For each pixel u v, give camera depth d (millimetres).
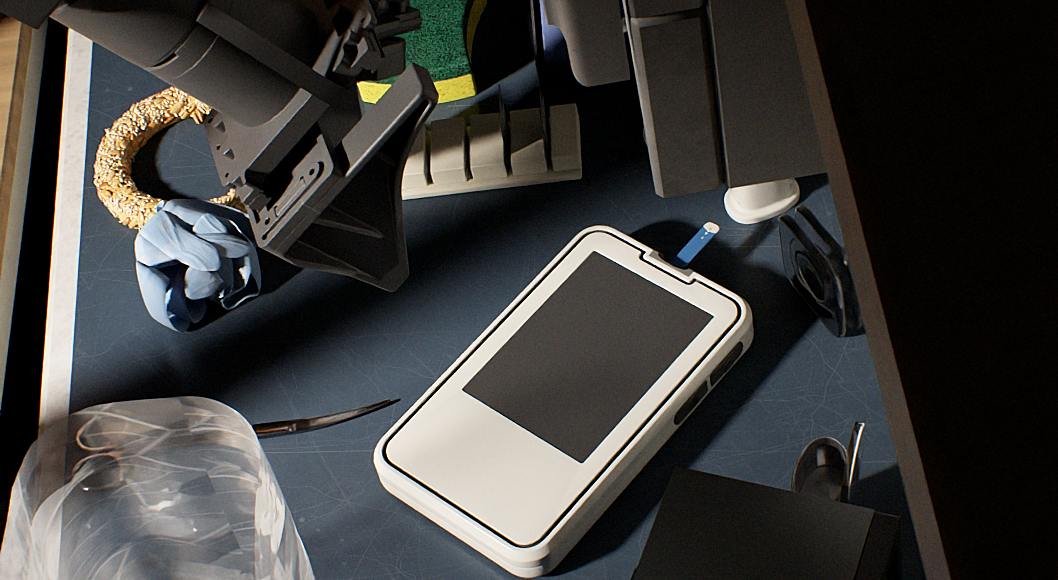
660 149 546
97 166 1216
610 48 520
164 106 1239
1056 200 186
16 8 785
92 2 810
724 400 1064
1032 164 189
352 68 856
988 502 168
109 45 834
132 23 821
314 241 902
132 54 837
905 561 990
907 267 184
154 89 1270
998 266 182
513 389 1056
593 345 1066
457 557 1029
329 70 856
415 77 852
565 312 1082
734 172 555
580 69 526
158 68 846
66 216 1214
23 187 1288
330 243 906
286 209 871
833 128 201
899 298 182
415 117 858
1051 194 186
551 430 1036
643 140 1184
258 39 839
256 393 1111
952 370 176
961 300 180
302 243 900
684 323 1066
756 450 1042
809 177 1149
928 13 203
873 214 189
